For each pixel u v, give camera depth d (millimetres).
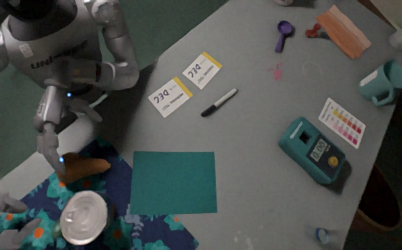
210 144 663
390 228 1022
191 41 844
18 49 503
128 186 578
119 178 586
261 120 718
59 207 532
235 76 790
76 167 536
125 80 638
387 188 1174
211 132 683
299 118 678
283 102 758
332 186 627
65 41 547
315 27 875
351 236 1264
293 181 627
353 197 616
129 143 639
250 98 754
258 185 614
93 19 599
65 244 496
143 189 578
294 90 785
